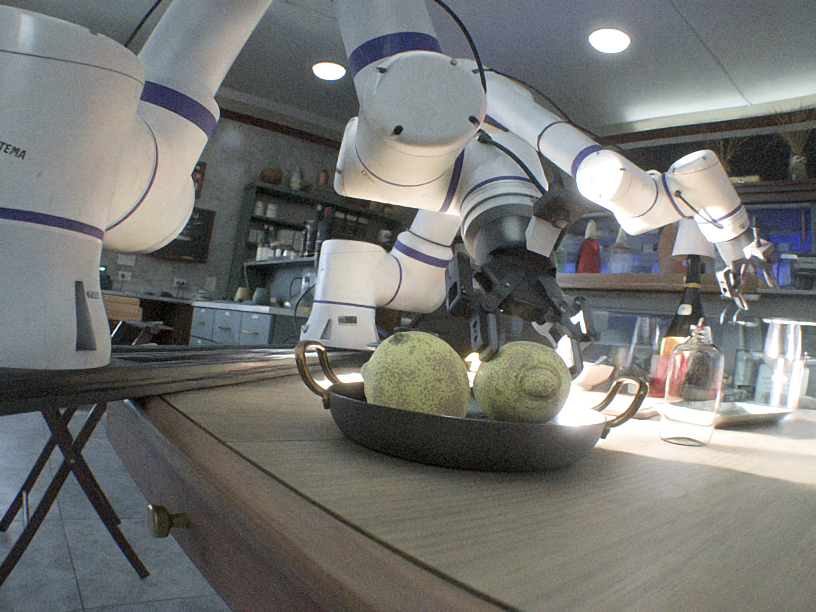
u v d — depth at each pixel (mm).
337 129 5711
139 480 573
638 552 207
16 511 1335
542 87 4269
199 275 4879
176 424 374
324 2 3224
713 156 811
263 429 404
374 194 569
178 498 448
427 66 392
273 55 4114
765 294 1638
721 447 493
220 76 570
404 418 340
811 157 3099
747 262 892
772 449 486
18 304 301
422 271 1406
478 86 398
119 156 390
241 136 5016
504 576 182
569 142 910
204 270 4907
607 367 971
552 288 464
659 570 186
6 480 1708
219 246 4985
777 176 3311
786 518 251
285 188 5077
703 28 2829
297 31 3674
